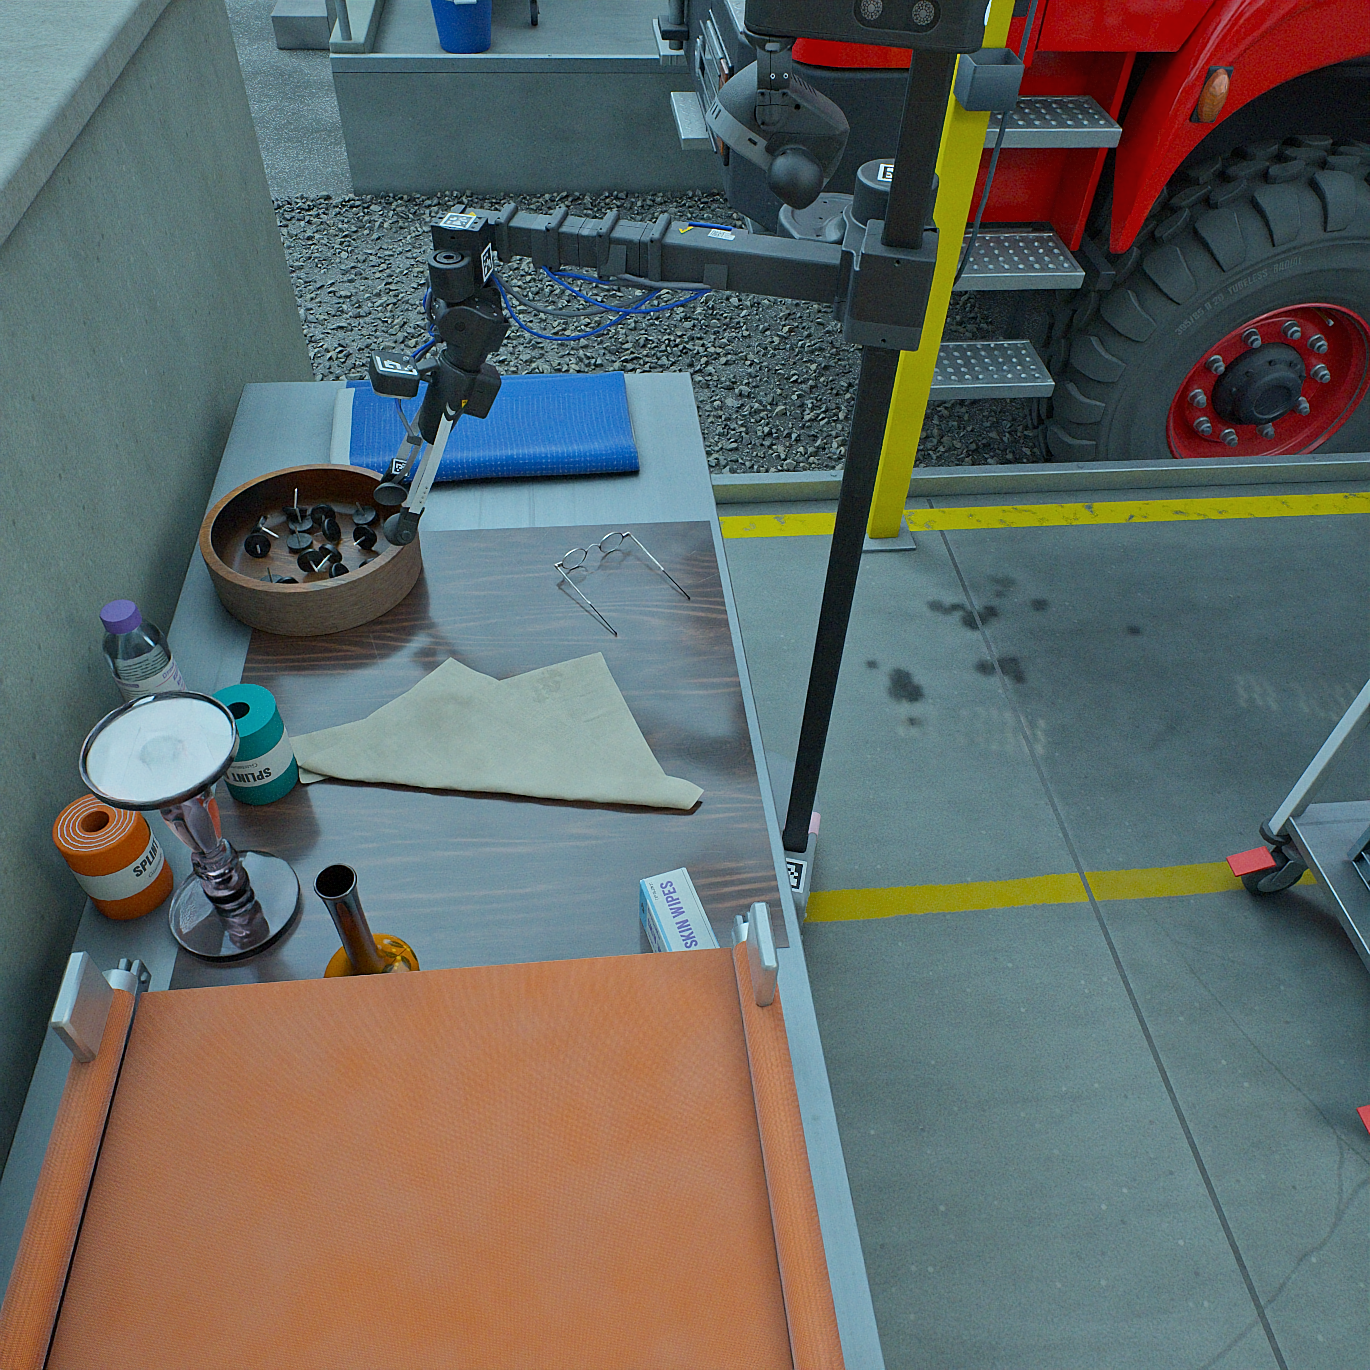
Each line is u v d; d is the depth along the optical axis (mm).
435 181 4906
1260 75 2290
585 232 1162
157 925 1062
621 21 5129
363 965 959
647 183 5011
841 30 878
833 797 2081
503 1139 823
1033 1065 1735
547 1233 780
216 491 1520
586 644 1342
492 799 1178
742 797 1192
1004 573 2542
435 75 4597
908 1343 1465
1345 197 2583
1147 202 2463
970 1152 1639
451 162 4855
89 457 1236
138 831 1017
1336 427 3103
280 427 1628
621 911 1090
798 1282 741
